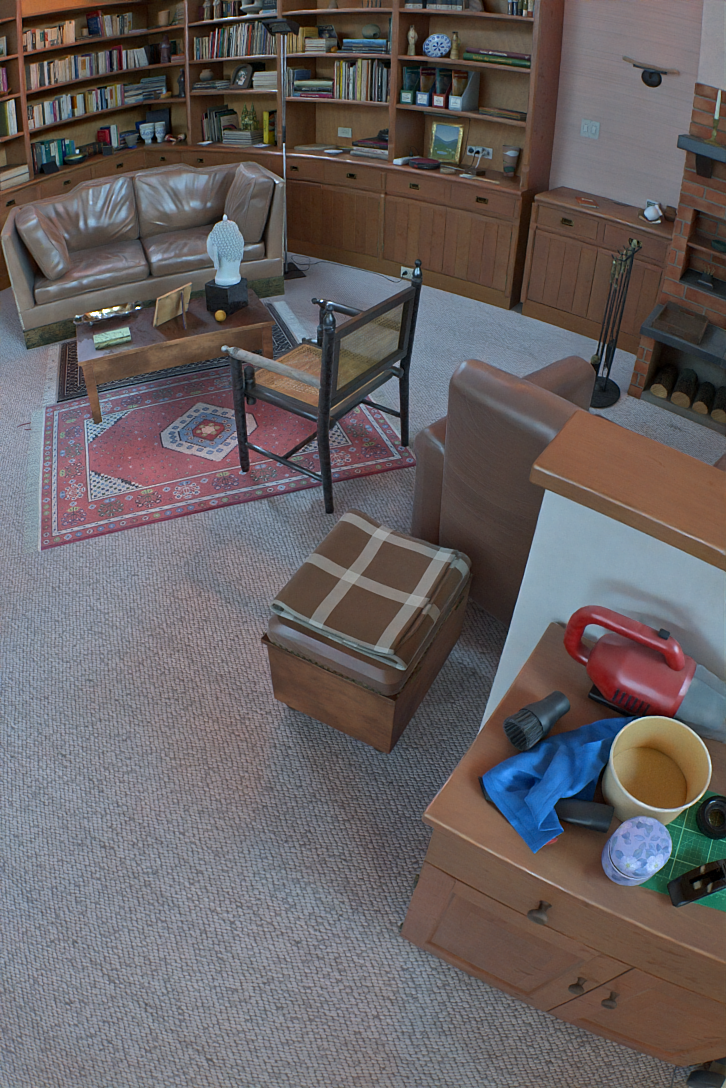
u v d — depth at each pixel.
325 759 1.712
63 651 1.934
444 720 1.808
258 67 4.080
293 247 4.514
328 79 3.749
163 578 2.179
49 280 3.306
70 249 3.638
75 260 3.575
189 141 4.487
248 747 1.730
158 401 2.989
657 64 2.730
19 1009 1.109
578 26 2.835
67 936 1.282
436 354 3.369
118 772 1.645
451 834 0.799
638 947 0.736
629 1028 0.954
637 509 0.844
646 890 0.711
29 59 3.701
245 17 3.541
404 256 4.054
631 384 3.114
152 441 2.749
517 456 1.501
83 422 2.867
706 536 0.805
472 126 3.647
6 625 1.995
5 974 1.172
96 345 2.690
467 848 0.829
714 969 0.664
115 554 2.256
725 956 0.623
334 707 1.646
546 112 3.178
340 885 1.449
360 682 1.509
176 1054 1.094
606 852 0.717
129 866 1.447
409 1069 1.096
